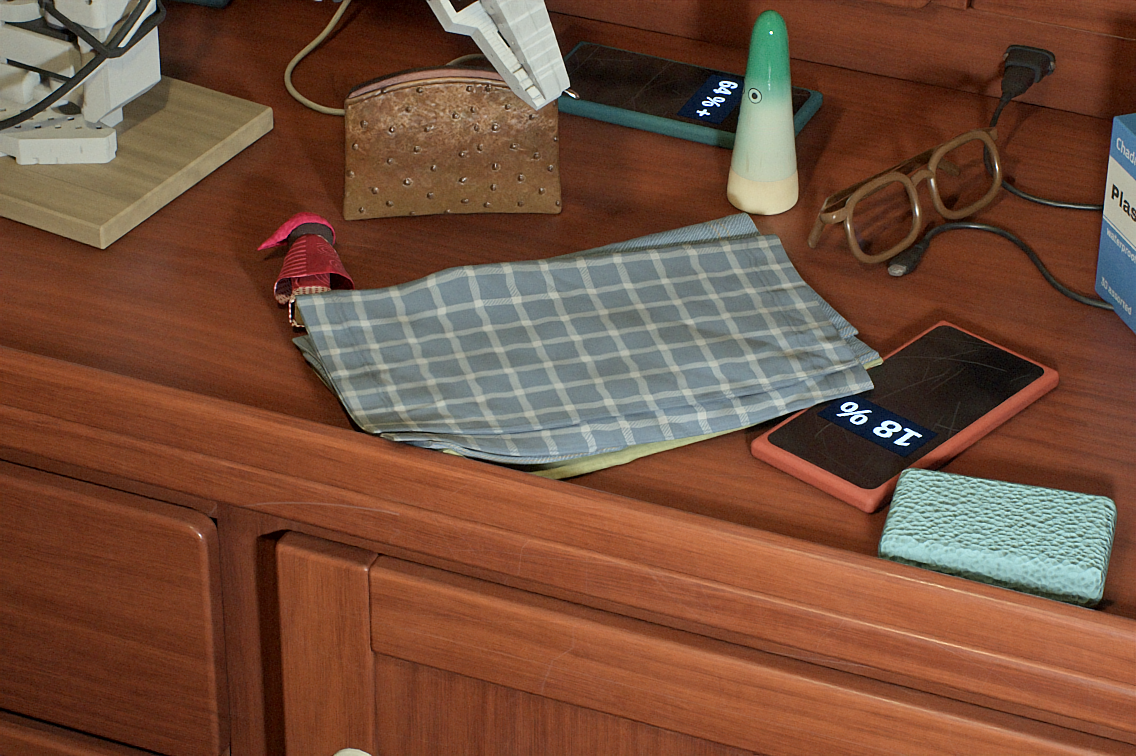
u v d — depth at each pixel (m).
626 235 1.680
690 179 1.731
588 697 1.479
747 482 1.489
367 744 1.548
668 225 1.689
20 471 1.555
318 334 1.559
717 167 1.743
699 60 1.849
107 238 1.658
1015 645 1.378
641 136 1.771
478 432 1.485
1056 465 1.504
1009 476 1.495
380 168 1.669
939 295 1.632
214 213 1.694
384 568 1.492
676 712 1.463
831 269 1.653
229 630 1.570
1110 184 1.599
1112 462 1.506
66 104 1.745
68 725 1.620
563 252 1.664
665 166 1.743
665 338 1.563
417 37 1.870
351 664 1.526
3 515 1.563
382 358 1.545
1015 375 1.551
